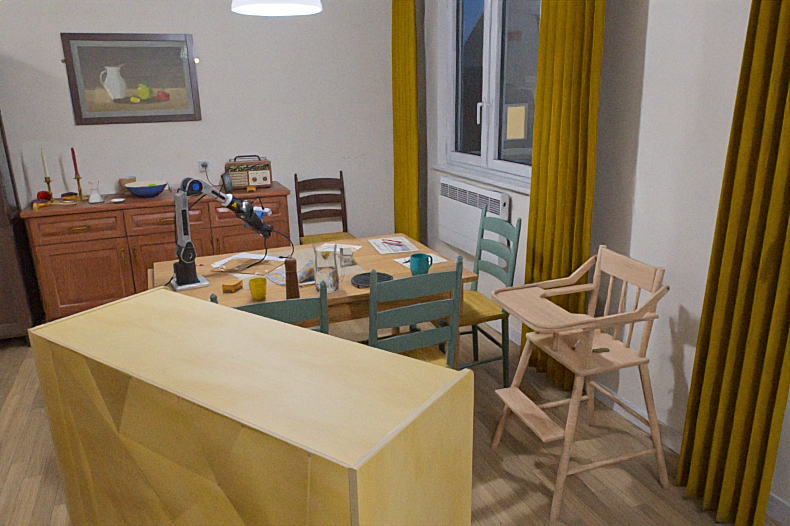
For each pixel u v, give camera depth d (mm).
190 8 3851
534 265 2969
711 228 2217
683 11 2207
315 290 2367
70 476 1453
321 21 4191
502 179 3554
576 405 2083
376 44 4387
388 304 2438
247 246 3935
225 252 3895
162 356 1224
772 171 1770
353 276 2474
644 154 2473
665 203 2404
